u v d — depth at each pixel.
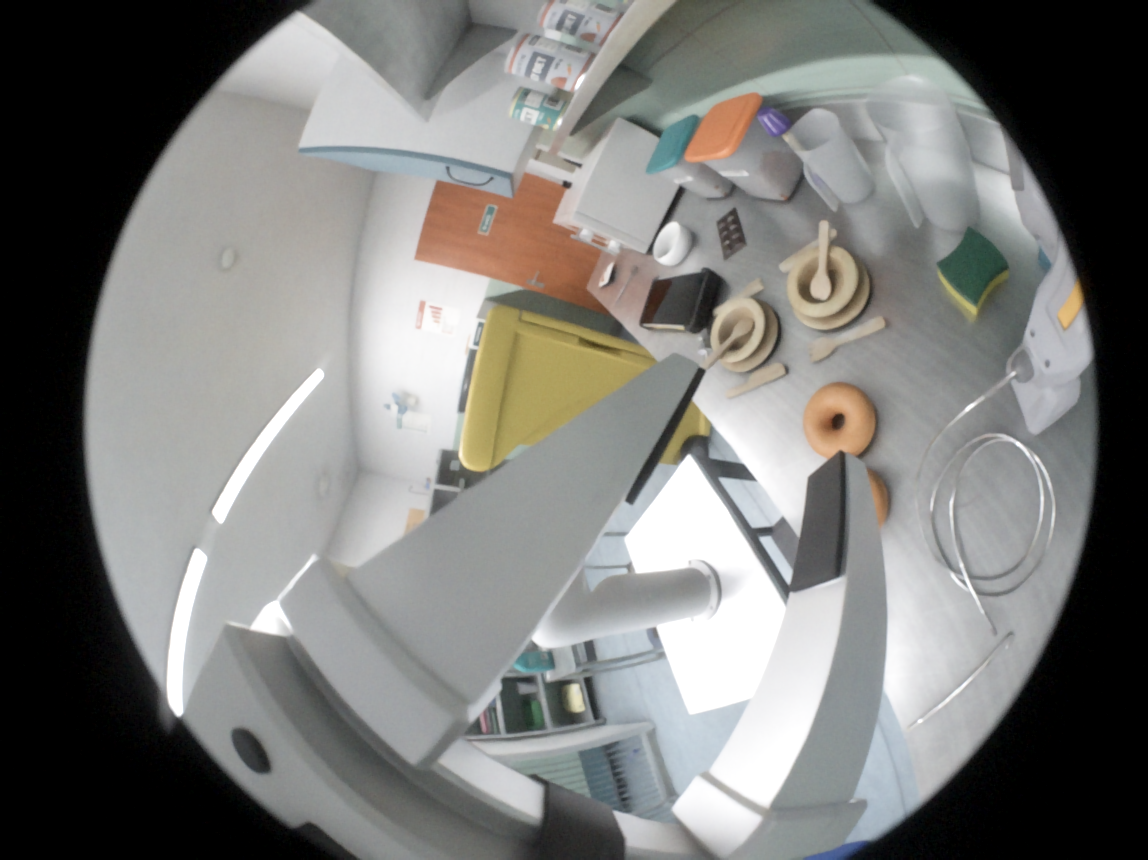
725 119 0.293
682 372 0.060
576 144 0.942
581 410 1.326
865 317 0.262
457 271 2.262
